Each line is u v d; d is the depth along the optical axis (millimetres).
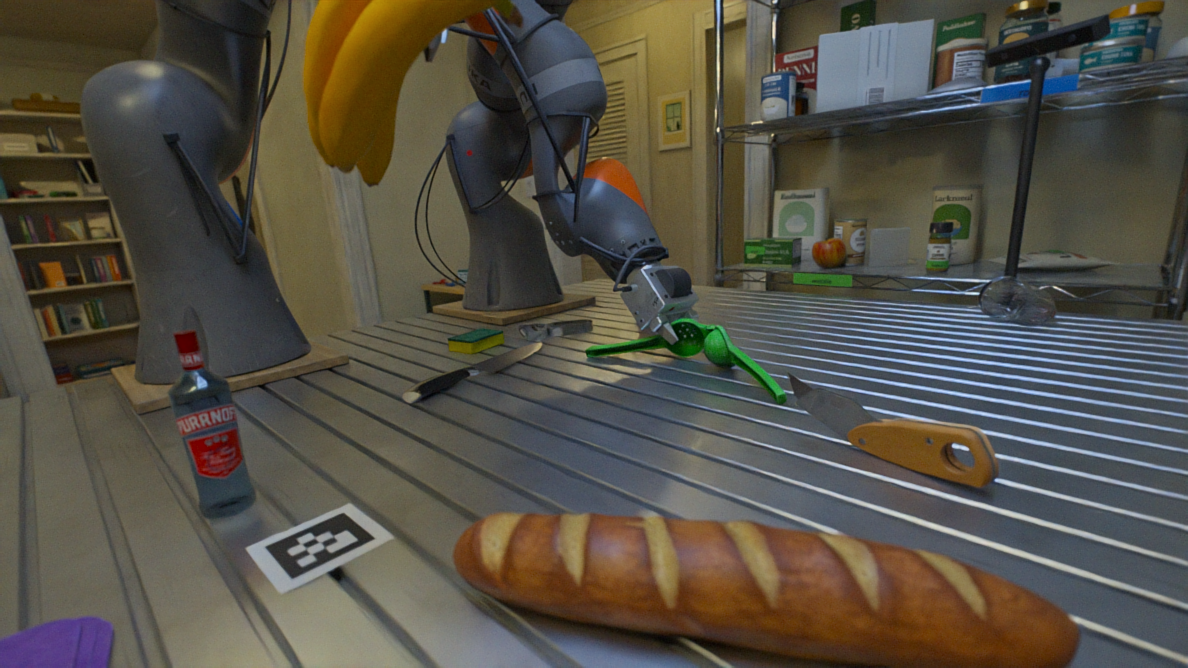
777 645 277
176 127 725
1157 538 357
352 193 2280
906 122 1416
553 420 612
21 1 3165
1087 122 1186
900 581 268
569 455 525
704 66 3161
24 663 300
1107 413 545
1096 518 381
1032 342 792
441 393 746
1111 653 274
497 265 1184
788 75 1322
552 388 733
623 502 437
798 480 455
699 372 748
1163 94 1102
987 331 863
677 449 535
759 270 1411
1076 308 1269
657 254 843
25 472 589
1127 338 783
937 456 438
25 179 3819
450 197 2630
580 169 796
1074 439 496
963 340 822
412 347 995
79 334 3934
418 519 431
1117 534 363
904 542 368
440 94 2521
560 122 804
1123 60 921
